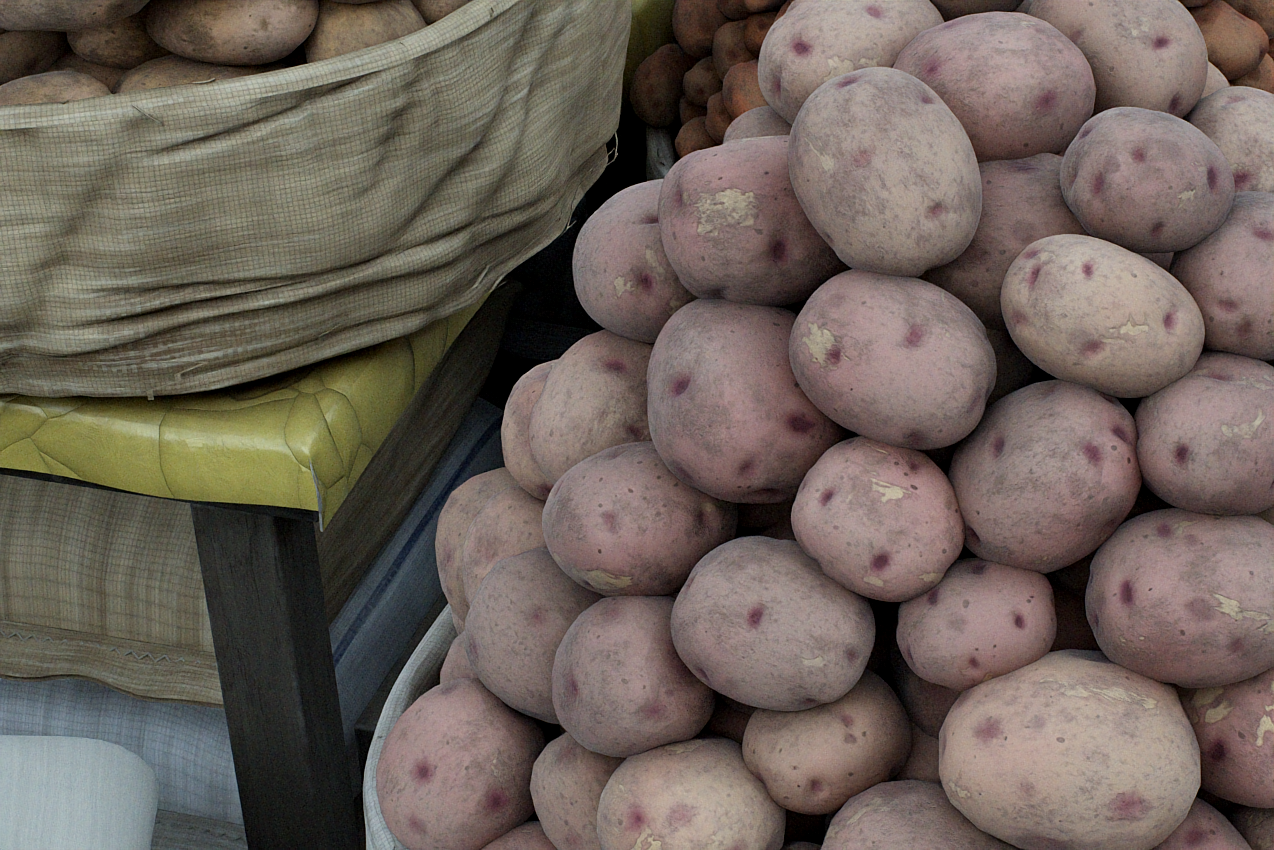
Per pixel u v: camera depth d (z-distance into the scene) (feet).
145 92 5.533
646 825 4.231
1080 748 4.009
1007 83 4.259
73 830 5.475
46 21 5.487
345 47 5.779
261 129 5.590
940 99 4.172
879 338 4.077
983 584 4.117
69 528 6.927
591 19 6.098
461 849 4.602
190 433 5.881
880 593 4.133
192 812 7.189
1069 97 4.300
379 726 5.098
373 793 4.920
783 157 4.281
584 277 4.513
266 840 6.615
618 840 4.268
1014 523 4.083
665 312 4.459
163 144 5.556
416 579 7.498
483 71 5.816
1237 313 4.117
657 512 4.274
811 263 4.276
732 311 4.292
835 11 4.441
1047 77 4.278
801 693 4.151
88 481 6.025
